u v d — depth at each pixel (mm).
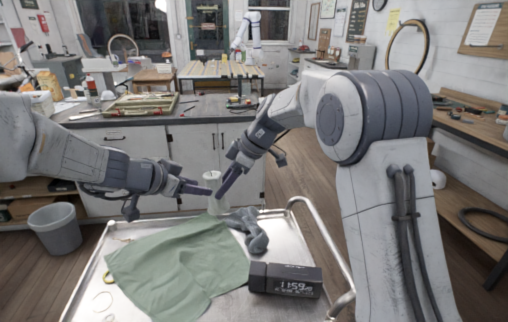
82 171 300
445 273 229
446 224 2165
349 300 605
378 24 3406
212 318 649
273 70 6437
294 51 5758
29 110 217
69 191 1930
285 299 697
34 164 222
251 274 683
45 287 1604
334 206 2364
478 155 2207
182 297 695
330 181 2741
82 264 1760
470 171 2287
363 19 3707
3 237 1972
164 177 482
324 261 1812
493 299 1571
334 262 1805
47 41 5009
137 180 435
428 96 232
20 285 1614
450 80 2423
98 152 330
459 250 1914
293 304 685
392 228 223
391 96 224
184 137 1815
